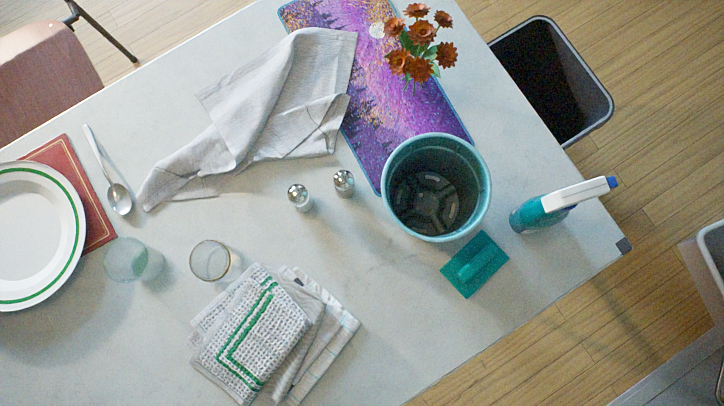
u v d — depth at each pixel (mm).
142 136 990
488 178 816
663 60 1820
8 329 924
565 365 1633
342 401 907
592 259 954
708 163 1754
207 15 1840
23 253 938
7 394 904
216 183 974
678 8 1857
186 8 1844
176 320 930
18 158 976
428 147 864
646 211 1723
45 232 945
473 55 1024
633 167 1750
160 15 1839
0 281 927
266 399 902
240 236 957
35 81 1320
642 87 1802
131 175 977
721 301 1560
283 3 1042
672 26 1844
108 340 922
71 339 922
